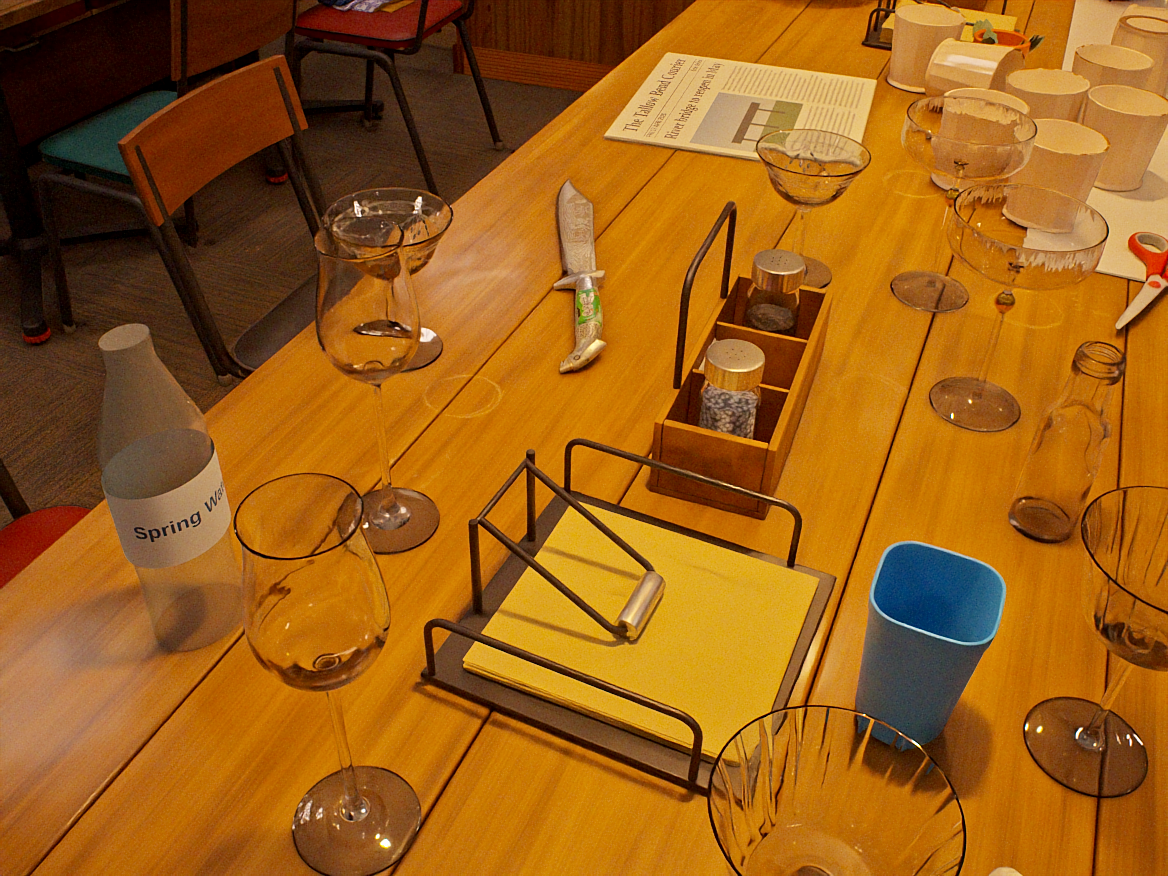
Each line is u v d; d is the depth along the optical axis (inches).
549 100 148.27
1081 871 21.09
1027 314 37.59
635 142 48.10
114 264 110.55
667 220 42.38
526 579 26.31
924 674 21.42
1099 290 39.06
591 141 48.19
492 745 23.12
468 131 139.23
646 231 41.62
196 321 91.36
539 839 21.41
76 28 126.83
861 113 51.18
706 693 23.74
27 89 122.78
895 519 29.09
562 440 31.39
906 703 22.18
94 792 21.93
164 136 51.69
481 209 42.72
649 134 48.48
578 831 21.57
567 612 25.51
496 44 150.86
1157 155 48.63
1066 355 35.62
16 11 82.87
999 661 25.28
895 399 33.41
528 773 22.60
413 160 131.89
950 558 22.48
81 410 91.19
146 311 103.64
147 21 136.80
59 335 100.05
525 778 22.50
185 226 112.85
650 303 37.47
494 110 144.98
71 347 98.55
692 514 29.04
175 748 22.82
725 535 28.43
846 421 32.46
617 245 40.68
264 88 57.61
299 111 59.75
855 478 30.39
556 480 29.99
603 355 34.88
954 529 28.83
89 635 25.18
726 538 28.35
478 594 25.33
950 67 50.62
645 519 28.49
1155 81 53.03
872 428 32.22
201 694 23.95
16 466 85.27
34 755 22.55
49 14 121.63
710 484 26.87
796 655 24.99
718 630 25.18
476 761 22.80
